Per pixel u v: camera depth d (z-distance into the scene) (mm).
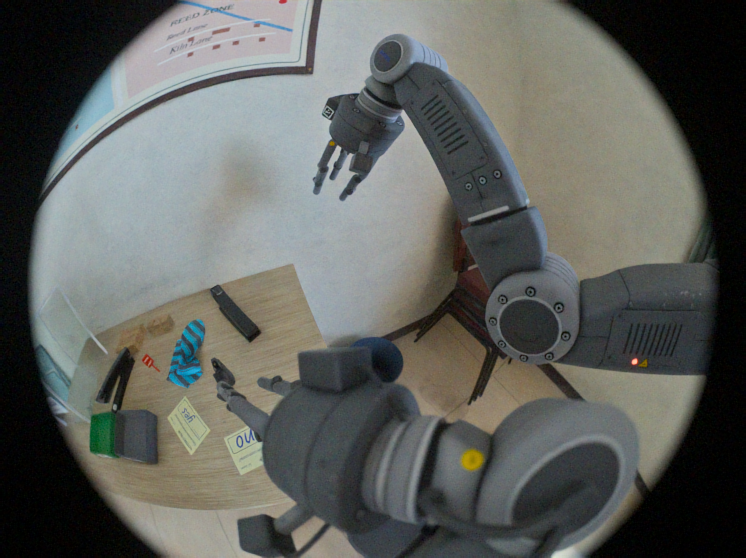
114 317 254
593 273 606
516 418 62
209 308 399
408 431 71
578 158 477
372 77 140
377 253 763
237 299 436
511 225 126
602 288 88
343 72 306
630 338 53
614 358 67
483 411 839
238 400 108
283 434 71
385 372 1044
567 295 100
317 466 53
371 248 734
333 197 543
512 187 115
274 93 276
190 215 340
